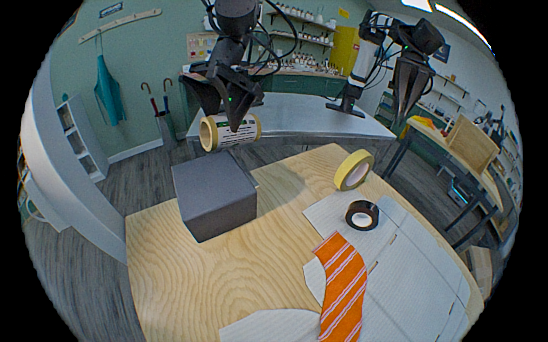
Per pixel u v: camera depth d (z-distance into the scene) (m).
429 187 1.666
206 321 0.144
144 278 0.166
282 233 0.255
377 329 0.129
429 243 0.227
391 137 0.554
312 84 1.805
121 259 0.216
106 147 1.379
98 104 1.044
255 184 0.230
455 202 1.457
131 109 1.365
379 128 0.590
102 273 0.649
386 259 0.214
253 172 0.358
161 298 0.152
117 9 0.530
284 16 0.262
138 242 0.205
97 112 1.090
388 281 0.184
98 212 0.156
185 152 1.782
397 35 0.203
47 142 0.060
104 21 0.524
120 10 0.566
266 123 0.490
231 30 0.175
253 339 0.132
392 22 0.211
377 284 0.184
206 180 0.228
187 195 0.204
